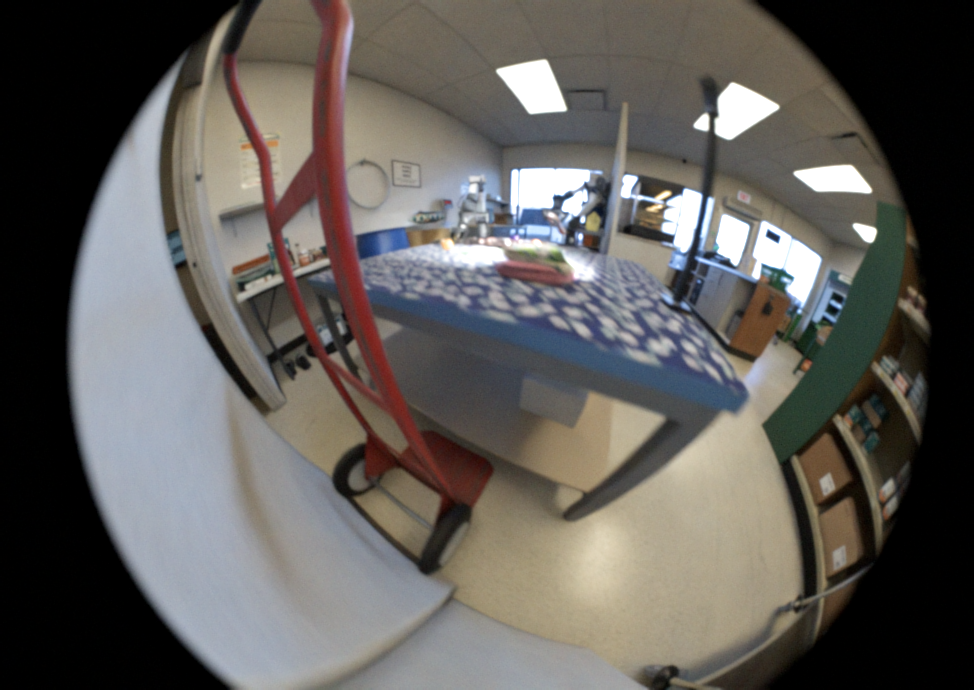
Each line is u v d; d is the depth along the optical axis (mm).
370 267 599
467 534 518
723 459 606
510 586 374
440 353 1003
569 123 1990
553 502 615
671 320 265
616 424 898
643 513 522
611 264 699
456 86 1208
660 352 186
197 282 291
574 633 223
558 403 620
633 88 848
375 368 179
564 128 2181
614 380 214
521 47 622
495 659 106
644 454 256
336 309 1744
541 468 530
